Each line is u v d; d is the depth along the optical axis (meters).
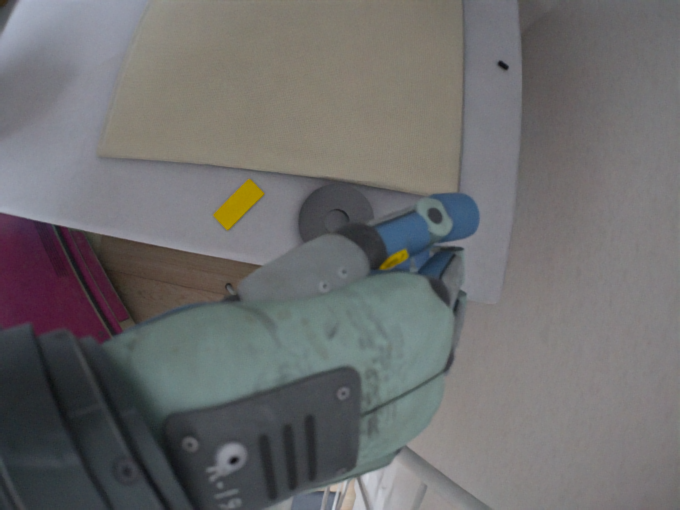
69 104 0.241
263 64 0.259
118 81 0.242
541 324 0.426
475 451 0.496
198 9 0.249
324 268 0.079
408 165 0.268
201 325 0.061
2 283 0.445
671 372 0.206
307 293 0.075
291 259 0.081
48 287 0.592
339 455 0.069
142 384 0.050
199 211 0.264
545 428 0.361
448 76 0.278
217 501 0.052
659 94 0.241
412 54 0.268
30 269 0.552
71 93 0.241
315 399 0.062
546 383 0.386
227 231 0.268
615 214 0.318
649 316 0.250
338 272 0.080
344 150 0.264
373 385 0.072
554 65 0.440
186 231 0.263
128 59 0.242
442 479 0.197
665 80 0.228
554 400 0.361
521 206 0.521
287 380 0.061
